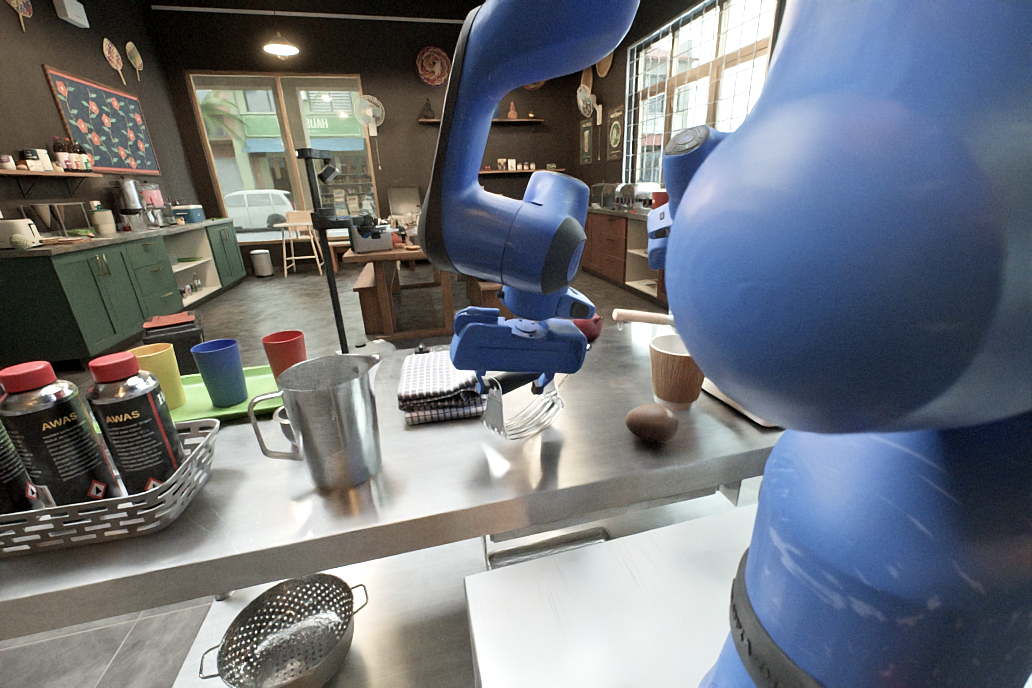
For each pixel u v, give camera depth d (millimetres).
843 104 99
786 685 206
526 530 718
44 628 451
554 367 640
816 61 118
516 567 426
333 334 3705
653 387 759
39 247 2938
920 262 85
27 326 2932
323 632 987
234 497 567
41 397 477
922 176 85
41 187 3478
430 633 992
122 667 1136
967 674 163
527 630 366
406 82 6246
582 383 851
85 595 450
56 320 2961
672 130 4379
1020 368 92
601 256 5181
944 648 162
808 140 100
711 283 119
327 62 5941
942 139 85
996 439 171
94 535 507
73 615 454
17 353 2968
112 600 460
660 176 4882
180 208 4876
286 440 692
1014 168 82
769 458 231
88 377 2996
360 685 893
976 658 160
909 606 162
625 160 5411
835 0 127
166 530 515
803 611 196
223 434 716
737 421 700
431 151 6621
